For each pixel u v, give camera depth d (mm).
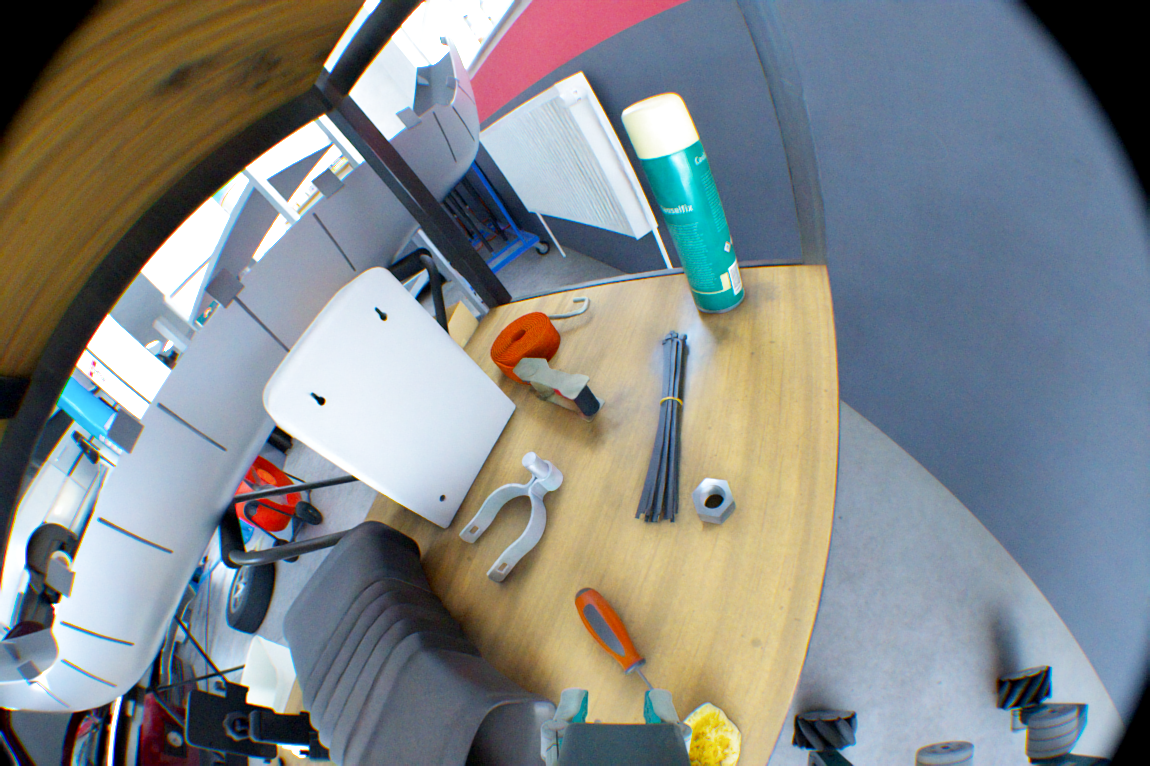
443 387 381
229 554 399
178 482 332
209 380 357
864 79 244
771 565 225
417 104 729
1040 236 147
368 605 265
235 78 157
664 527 286
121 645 224
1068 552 223
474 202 3415
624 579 279
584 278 2010
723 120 562
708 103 551
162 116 111
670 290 446
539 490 361
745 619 215
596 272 1983
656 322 425
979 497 484
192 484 354
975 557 475
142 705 427
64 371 149
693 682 208
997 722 245
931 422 570
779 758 521
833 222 530
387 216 559
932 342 466
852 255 543
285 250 411
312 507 2136
